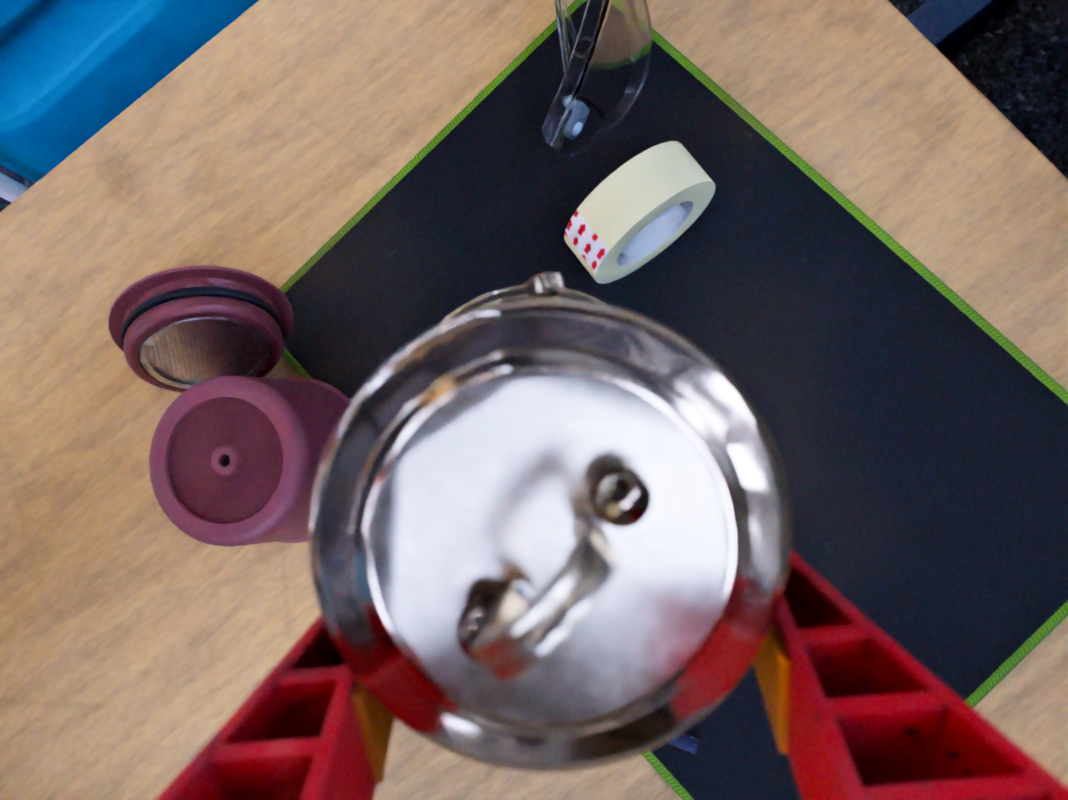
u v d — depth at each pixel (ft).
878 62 1.129
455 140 1.187
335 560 0.302
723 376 0.299
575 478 0.292
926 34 3.859
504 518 0.293
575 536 0.242
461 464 0.291
